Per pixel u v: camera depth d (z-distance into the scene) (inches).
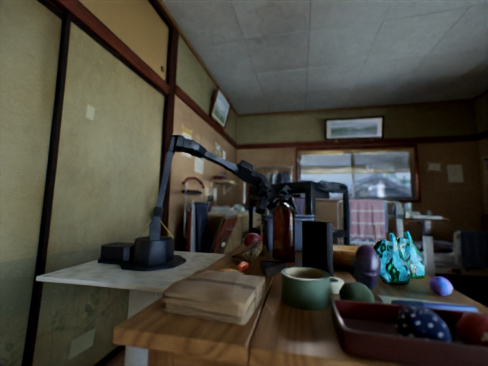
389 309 14.24
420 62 100.99
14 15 37.27
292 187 71.84
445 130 135.64
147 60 66.92
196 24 81.24
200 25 81.67
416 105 140.17
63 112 42.86
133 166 60.99
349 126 144.23
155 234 30.89
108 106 53.02
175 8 74.70
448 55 96.47
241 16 77.54
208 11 75.69
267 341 12.29
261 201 35.66
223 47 93.06
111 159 53.76
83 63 46.97
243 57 99.30
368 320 14.37
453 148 133.79
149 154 67.64
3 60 35.72
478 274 94.72
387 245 22.32
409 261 23.45
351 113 147.59
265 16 77.42
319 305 16.15
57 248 41.55
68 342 43.54
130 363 29.02
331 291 19.21
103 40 51.25
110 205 53.33
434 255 99.59
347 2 71.74
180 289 15.79
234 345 11.92
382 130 140.46
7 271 35.83
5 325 35.71
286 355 11.33
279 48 93.20
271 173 140.25
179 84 84.10
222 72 110.88
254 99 139.08
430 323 11.53
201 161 102.56
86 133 47.44
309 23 80.51
